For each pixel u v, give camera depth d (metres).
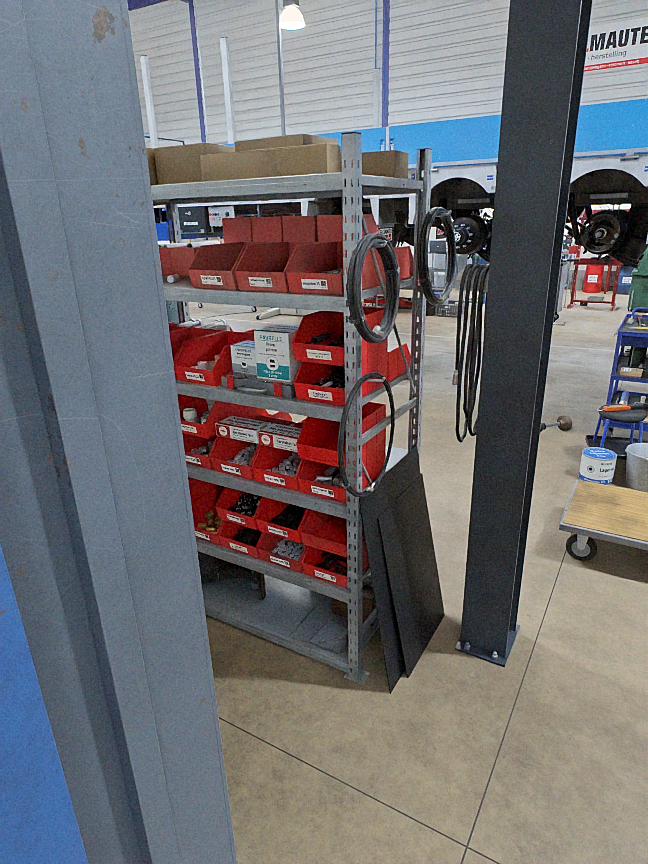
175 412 0.422
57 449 0.332
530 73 1.695
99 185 0.336
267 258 2.128
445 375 6.707
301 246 1.927
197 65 16.527
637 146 4.812
